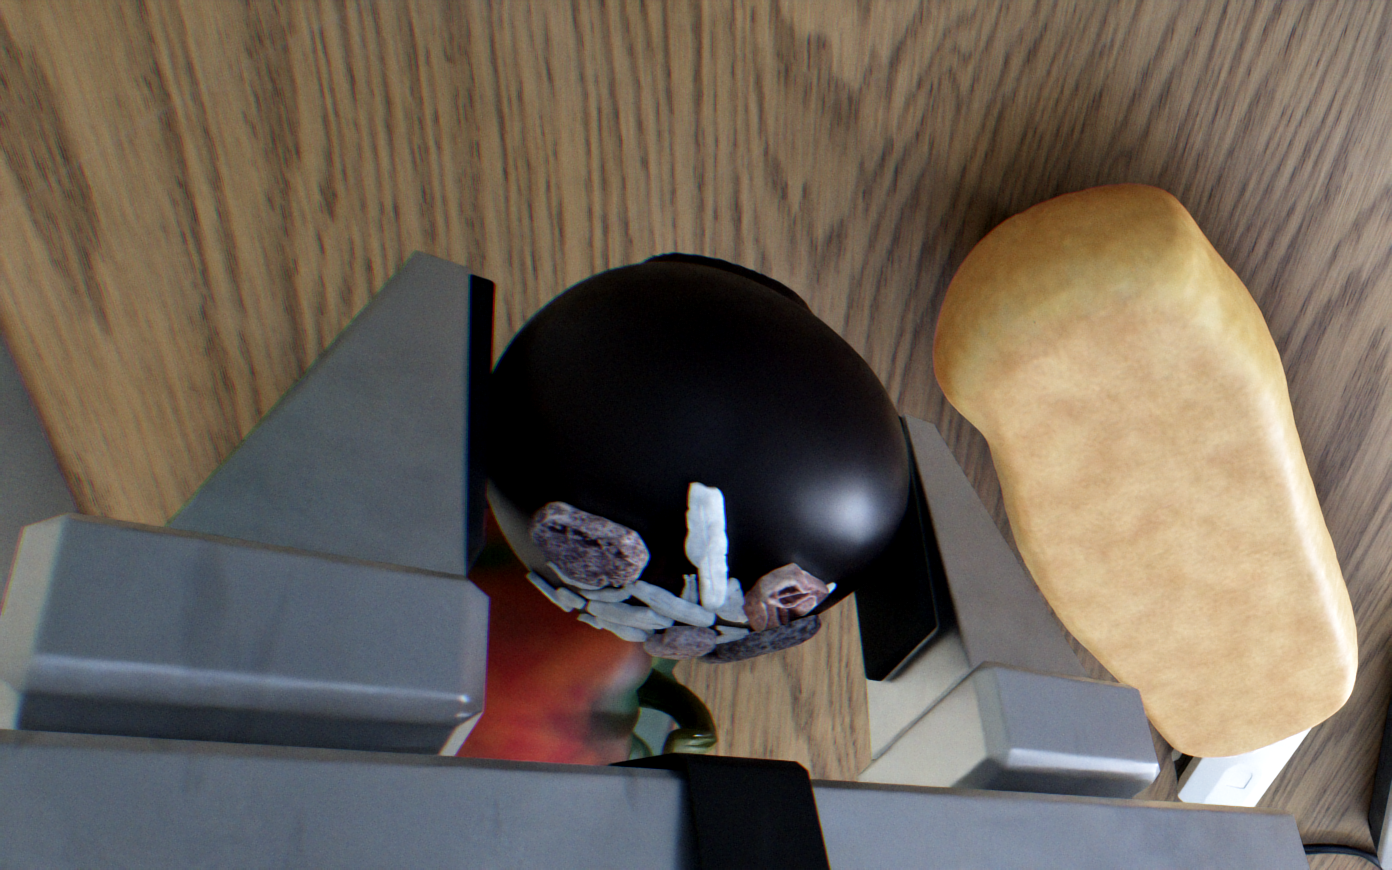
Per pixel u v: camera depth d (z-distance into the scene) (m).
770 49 0.235
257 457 0.073
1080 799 0.099
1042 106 0.254
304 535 0.072
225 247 0.238
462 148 0.235
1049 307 0.228
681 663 0.342
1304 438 0.335
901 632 0.114
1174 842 0.104
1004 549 0.123
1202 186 0.275
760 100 0.241
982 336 0.232
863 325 0.281
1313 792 0.462
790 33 0.233
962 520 0.121
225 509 0.070
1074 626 0.292
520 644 0.253
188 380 0.255
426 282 0.091
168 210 0.231
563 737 0.259
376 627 0.070
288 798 0.058
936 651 0.113
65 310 0.239
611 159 0.242
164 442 0.263
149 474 0.267
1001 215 0.269
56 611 0.059
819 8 0.231
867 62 0.240
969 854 0.086
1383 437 0.342
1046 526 0.265
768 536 0.097
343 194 0.236
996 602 0.117
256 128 0.224
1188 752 0.341
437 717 0.071
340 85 0.223
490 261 0.251
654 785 0.072
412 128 0.230
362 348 0.083
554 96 0.232
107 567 0.062
